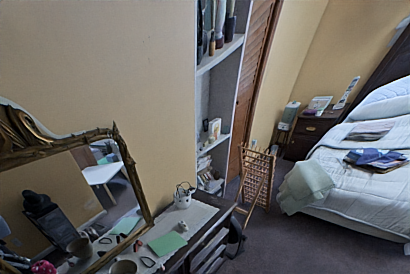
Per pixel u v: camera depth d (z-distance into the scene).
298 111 3.485
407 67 2.972
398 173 2.169
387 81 3.033
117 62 1.009
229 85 1.783
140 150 1.292
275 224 2.706
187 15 1.226
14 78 0.816
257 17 2.129
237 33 1.639
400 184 2.082
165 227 1.590
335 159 2.438
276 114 3.366
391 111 2.762
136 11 1.038
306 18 2.794
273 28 2.320
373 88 3.076
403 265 2.276
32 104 0.847
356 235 2.558
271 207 2.910
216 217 1.646
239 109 2.483
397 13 2.934
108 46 0.976
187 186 1.896
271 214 2.823
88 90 0.951
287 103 3.498
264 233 2.615
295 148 3.472
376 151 2.282
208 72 1.800
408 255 2.352
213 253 1.978
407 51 2.944
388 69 3.007
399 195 2.002
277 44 2.508
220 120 1.906
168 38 1.168
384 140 2.490
